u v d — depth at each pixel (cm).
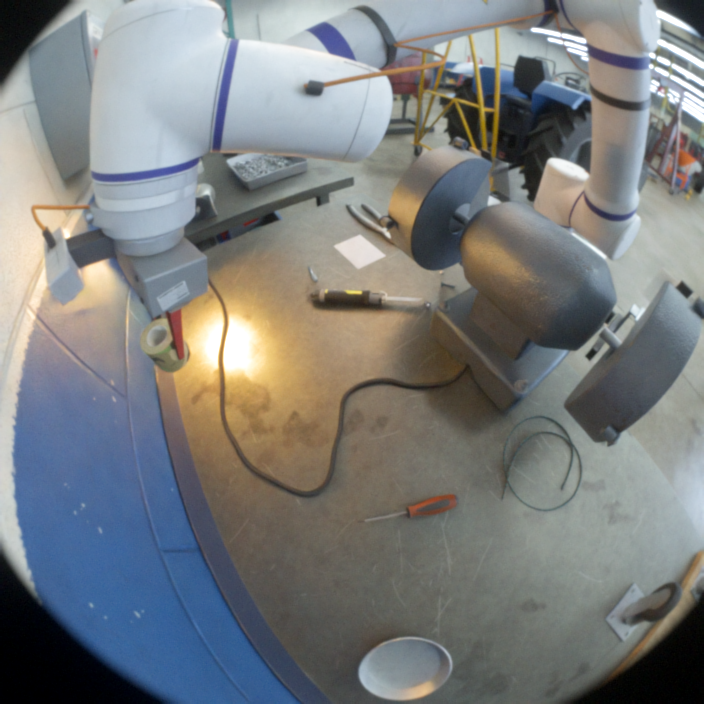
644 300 175.4
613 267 200.9
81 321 25.5
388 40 24.7
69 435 16.1
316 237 77.5
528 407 45.3
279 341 55.7
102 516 14.6
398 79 357.5
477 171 40.4
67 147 21.9
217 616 18.3
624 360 21.3
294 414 46.2
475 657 19.5
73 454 15.4
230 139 17.6
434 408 46.4
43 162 18.5
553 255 30.1
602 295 27.6
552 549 29.3
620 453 37.1
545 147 179.1
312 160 122.4
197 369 51.5
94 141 12.0
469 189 42.4
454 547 32.0
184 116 14.1
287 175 109.5
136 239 18.1
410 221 41.9
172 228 20.0
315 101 17.3
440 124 465.0
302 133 19.2
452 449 41.8
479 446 41.7
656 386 18.6
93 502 14.6
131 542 16.0
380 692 15.3
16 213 13.7
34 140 15.2
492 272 36.1
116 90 10.0
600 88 30.4
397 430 44.2
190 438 42.5
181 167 17.4
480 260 37.2
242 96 14.9
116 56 8.3
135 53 8.9
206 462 40.1
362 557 31.8
